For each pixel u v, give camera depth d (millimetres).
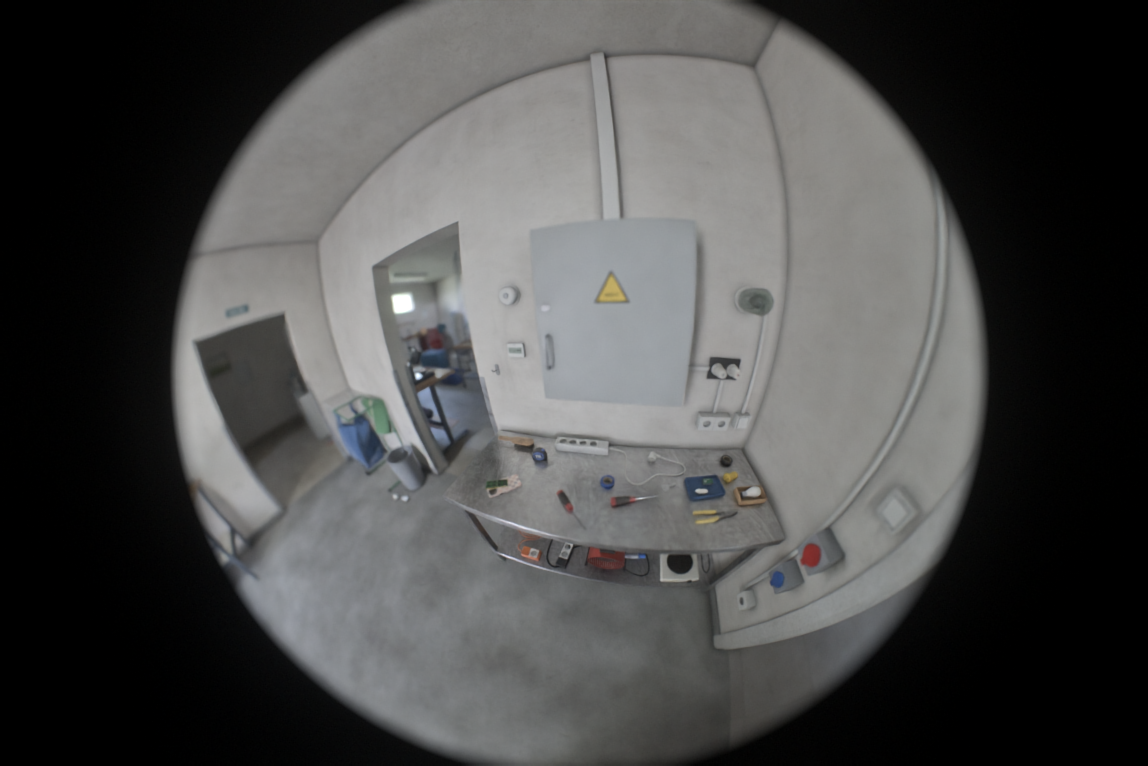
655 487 759
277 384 1881
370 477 1530
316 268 1154
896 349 158
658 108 419
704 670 314
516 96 468
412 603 616
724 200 530
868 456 212
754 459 770
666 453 940
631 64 320
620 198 626
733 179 482
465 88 393
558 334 714
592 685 347
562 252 604
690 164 505
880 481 157
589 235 567
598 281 617
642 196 606
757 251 569
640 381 710
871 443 212
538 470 890
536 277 654
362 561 729
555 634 622
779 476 567
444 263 4314
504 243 786
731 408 830
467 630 569
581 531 605
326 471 1396
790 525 423
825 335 403
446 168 669
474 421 2722
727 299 675
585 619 707
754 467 756
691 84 319
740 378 771
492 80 390
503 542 1037
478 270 858
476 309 937
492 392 1108
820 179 249
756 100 264
